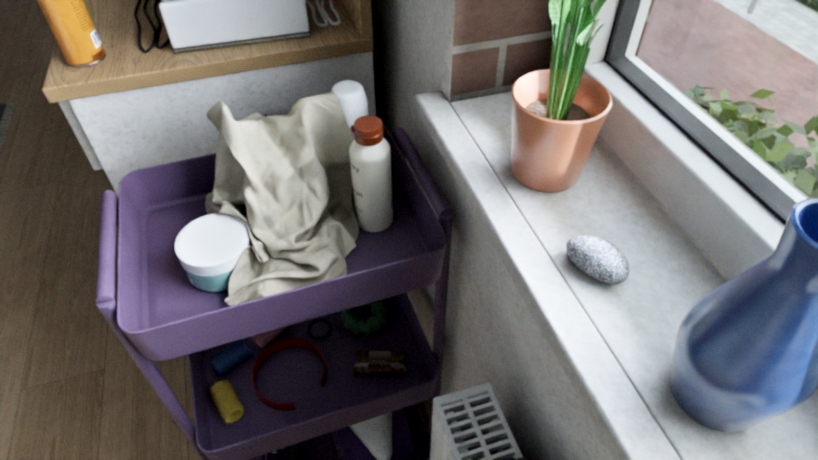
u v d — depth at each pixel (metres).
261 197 0.702
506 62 0.652
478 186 0.560
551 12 0.449
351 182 0.794
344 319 1.013
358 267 0.727
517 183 0.563
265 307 0.623
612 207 0.537
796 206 0.290
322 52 0.797
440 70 0.675
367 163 0.682
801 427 0.384
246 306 0.611
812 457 0.370
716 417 0.363
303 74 0.822
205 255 0.675
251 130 0.681
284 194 0.704
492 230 0.522
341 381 0.948
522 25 0.624
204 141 0.850
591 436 0.496
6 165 1.973
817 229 0.303
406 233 0.768
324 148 0.751
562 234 0.513
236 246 0.684
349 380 0.949
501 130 0.625
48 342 1.461
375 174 0.696
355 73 0.847
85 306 1.541
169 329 0.595
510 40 0.633
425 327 1.113
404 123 0.908
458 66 0.636
